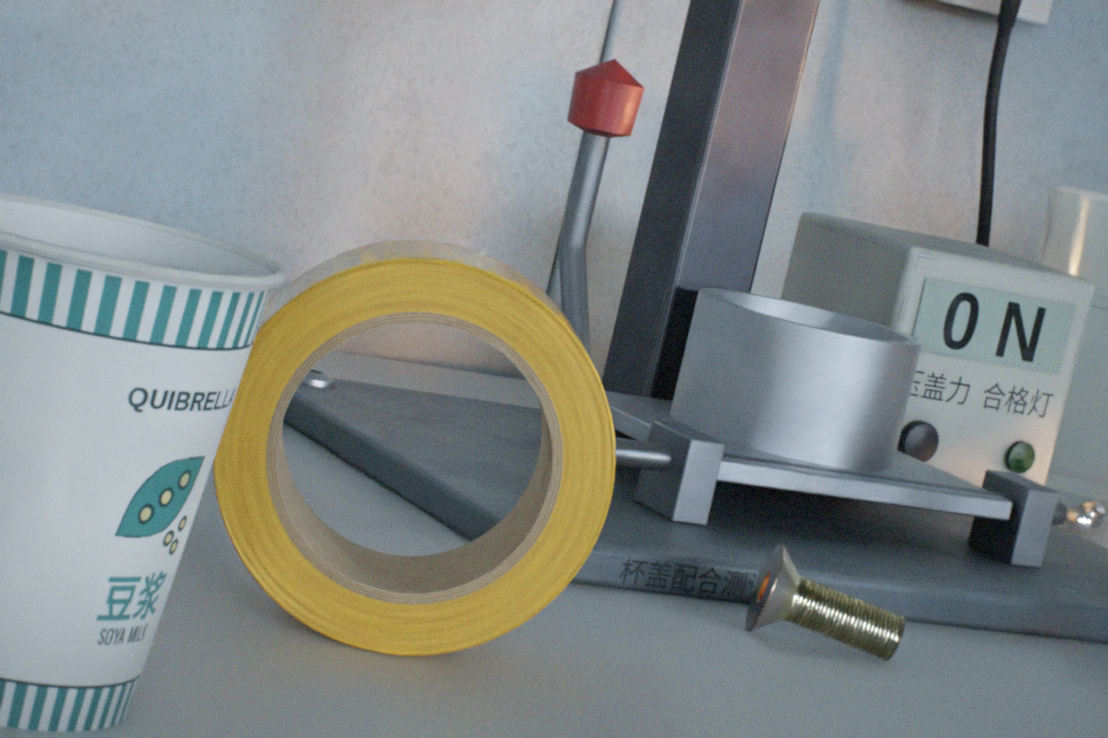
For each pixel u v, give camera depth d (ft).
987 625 3.382
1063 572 3.650
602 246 4.698
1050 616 3.423
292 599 2.594
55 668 2.129
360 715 2.387
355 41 4.418
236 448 2.571
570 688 2.644
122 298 2.058
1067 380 4.029
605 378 3.968
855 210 4.912
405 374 4.361
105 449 2.089
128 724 2.208
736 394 3.555
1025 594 3.426
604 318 4.729
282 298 2.631
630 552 3.133
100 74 4.242
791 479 3.447
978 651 3.256
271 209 4.414
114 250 2.317
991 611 3.379
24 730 2.131
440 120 4.514
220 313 2.111
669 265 3.861
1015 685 3.116
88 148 4.258
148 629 2.191
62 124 4.232
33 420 2.073
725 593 3.199
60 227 2.306
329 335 2.563
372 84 4.447
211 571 2.778
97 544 2.111
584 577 3.109
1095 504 4.395
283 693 2.399
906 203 4.957
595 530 2.604
